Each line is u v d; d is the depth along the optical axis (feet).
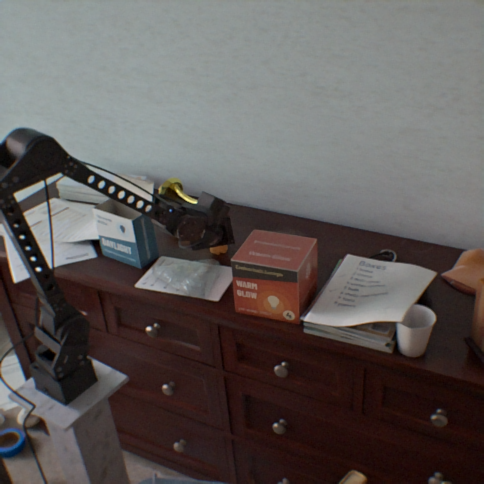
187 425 6.148
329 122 5.448
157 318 5.477
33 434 7.650
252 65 5.495
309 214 6.060
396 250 5.457
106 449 4.785
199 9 5.441
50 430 4.673
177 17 5.581
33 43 6.506
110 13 5.880
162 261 5.501
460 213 5.341
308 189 5.914
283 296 4.602
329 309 4.611
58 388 4.257
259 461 5.960
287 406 5.297
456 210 5.343
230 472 6.231
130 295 5.255
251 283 4.645
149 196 5.302
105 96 6.443
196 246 5.160
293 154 5.786
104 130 6.699
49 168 3.608
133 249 5.347
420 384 4.490
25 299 6.275
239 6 5.259
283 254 4.611
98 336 6.033
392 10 4.721
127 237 5.309
